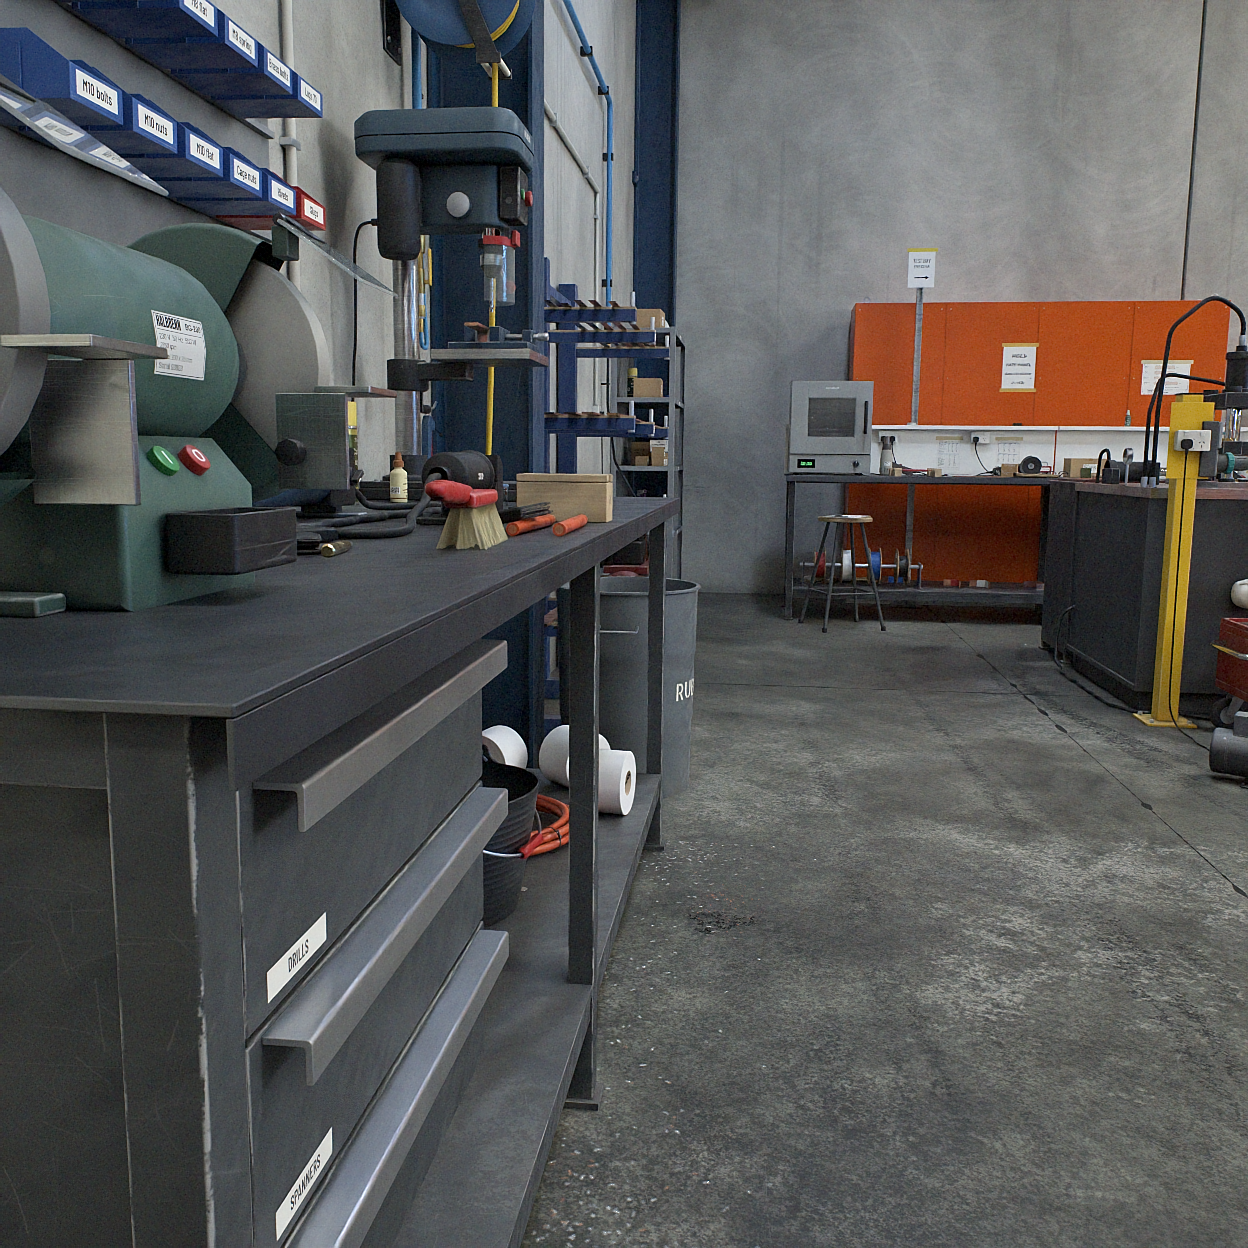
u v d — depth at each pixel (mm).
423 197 2447
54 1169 554
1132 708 4562
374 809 703
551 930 1896
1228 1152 1629
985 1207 1504
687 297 8124
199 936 481
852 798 3315
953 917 2458
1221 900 2568
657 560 2767
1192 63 7495
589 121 5884
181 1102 492
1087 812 3203
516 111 3159
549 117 4777
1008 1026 1986
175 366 751
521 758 2694
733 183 7976
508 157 2384
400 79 2884
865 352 7577
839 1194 1528
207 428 839
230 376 830
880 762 3712
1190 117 7541
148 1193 500
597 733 1669
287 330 926
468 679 822
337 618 676
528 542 1289
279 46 2173
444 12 2700
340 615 688
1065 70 7600
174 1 1470
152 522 714
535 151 3129
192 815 473
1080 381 7426
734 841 2933
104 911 531
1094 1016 2025
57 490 610
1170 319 7304
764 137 7907
